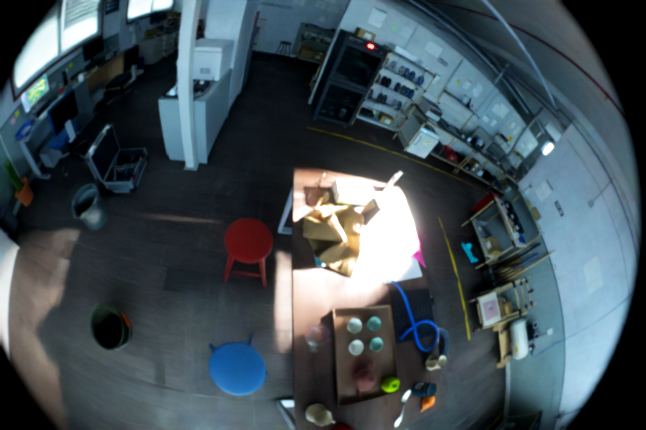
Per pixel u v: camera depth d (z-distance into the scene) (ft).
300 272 2.994
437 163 12.101
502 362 5.061
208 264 4.891
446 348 4.673
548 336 3.701
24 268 1.820
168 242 4.792
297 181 3.918
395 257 3.659
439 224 8.619
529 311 5.308
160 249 4.614
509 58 5.742
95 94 5.937
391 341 2.749
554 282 4.345
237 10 4.377
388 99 10.443
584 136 2.555
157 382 2.871
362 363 2.464
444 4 5.464
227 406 3.161
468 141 10.647
